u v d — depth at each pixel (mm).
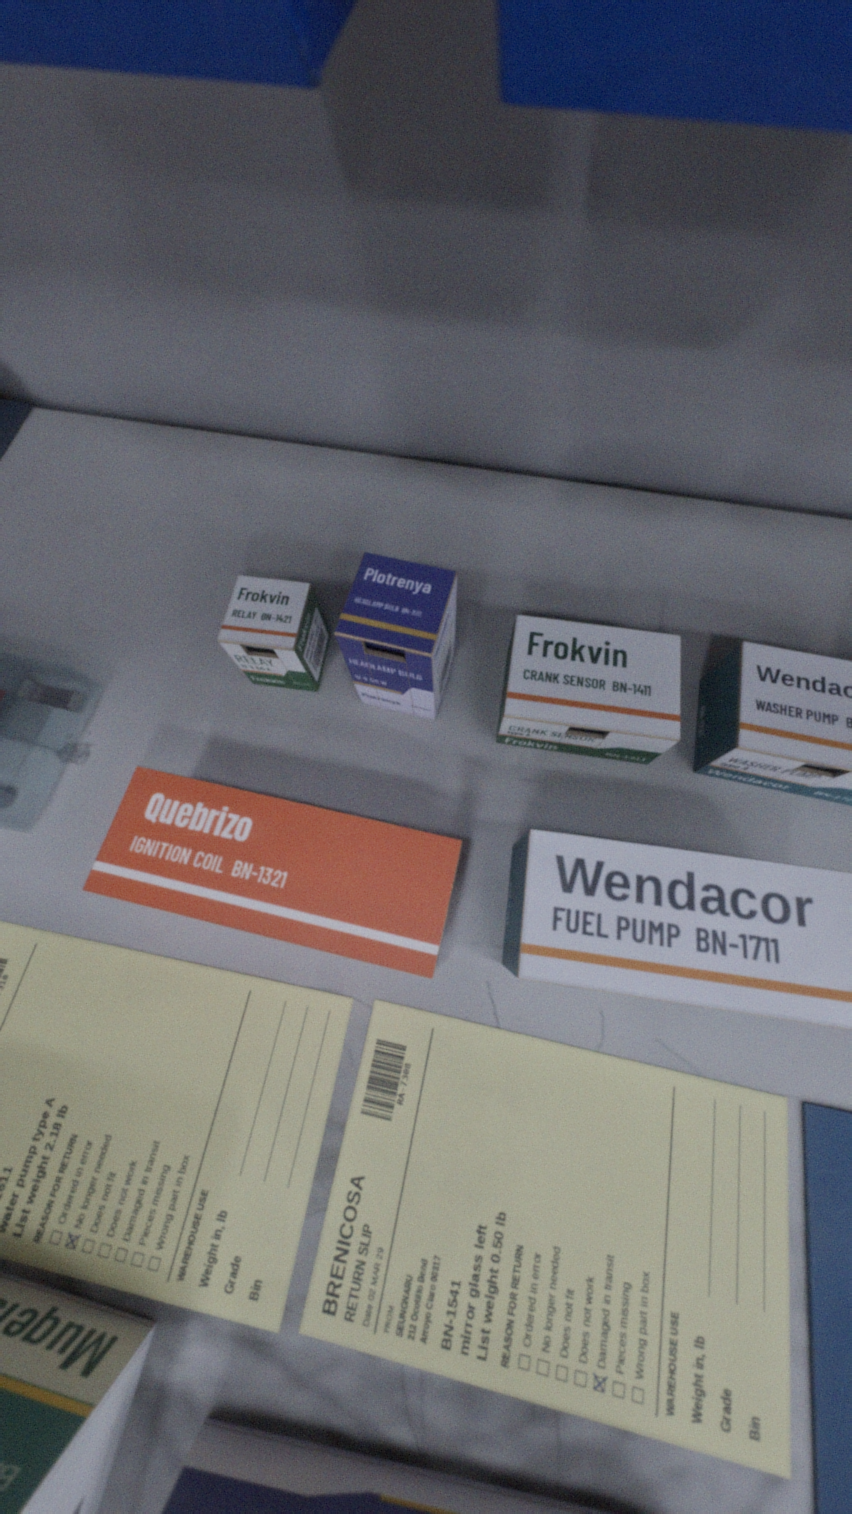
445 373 346
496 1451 213
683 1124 249
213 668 334
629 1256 232
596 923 219
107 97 251
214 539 369
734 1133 247
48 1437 175
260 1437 213
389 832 248
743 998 209
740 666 276
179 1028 265
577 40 56
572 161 241
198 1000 269
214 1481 194
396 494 380
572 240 268
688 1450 212
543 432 373
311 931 233
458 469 387
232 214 286
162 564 362
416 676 265
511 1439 214
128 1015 267
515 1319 226
